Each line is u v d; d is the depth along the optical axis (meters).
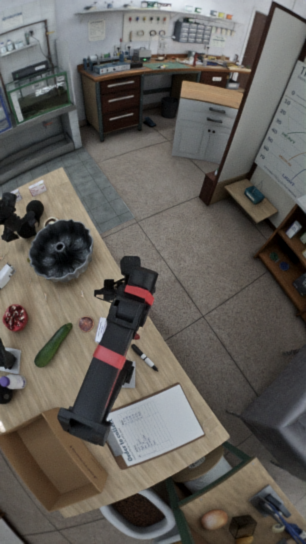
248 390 1.509
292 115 1.283
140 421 0.660
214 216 2.150
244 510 0.522
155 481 0.567
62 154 2.377
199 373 1.546
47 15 1.037
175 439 0.641
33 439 0.578
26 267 0.853
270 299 1.838
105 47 1.796
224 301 1.795
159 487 0.880
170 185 2.274
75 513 0.464
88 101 2.221
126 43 1.859
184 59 2.243
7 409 0.611
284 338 1.700
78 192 2.138
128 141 2.573
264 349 1.652
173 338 1.640
